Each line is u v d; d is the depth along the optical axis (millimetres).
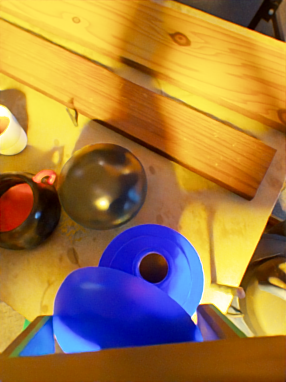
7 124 418
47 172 365
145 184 345
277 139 425
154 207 402
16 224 392
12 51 479
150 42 470
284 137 425
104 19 491
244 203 397
